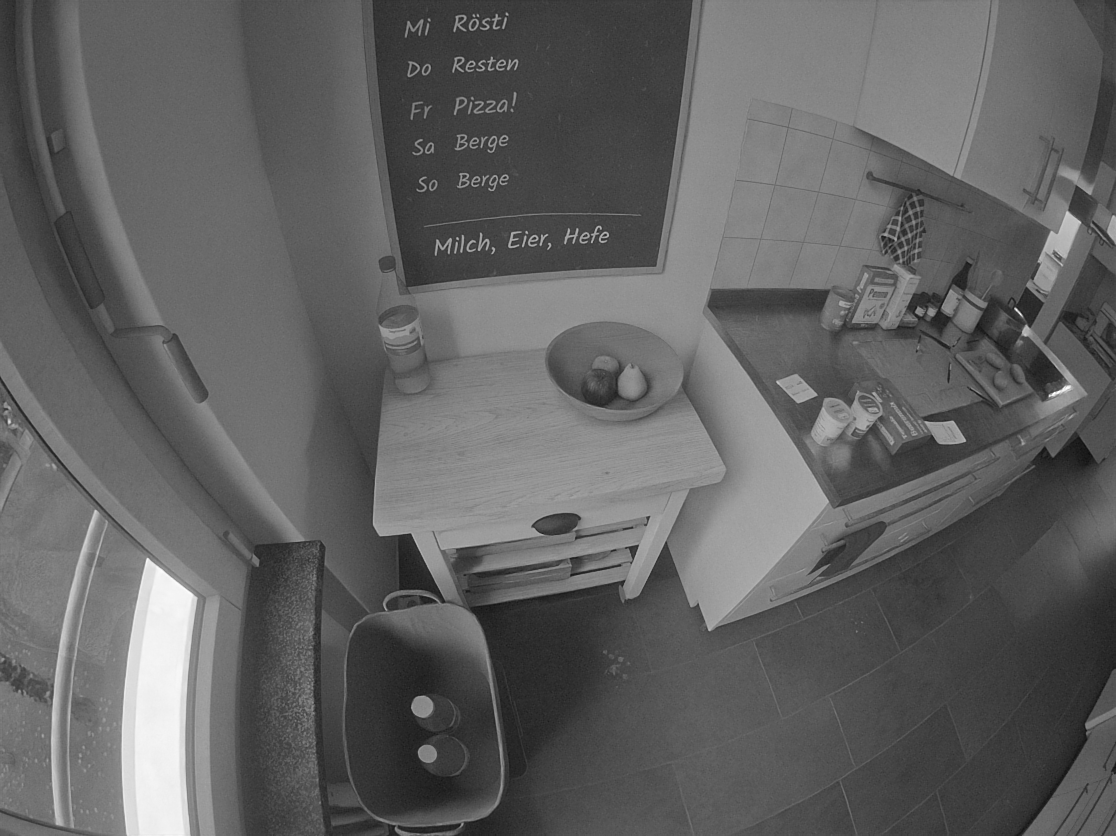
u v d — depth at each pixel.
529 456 0.868
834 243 1.047
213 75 0.403
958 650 1.207
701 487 1.308
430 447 0.874
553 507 0.815
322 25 0.495
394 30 0.536
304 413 0.854
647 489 0.840
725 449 1.142
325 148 0.668
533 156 0.774
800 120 0.777
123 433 0.389
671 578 1.538
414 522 0.762
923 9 0.431
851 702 1.155
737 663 1.306
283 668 0.583
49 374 0.255
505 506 0.788
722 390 1.122
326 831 0.409
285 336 0.781
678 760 1.086
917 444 0.784
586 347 1.048
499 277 0.957
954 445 0.811
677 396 1.000
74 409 0.297
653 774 1.058
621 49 0.638
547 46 0.617
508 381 1.014
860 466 0.766
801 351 1.017
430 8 0.522
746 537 1.069
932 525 1.340
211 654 0.484
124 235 0.299
